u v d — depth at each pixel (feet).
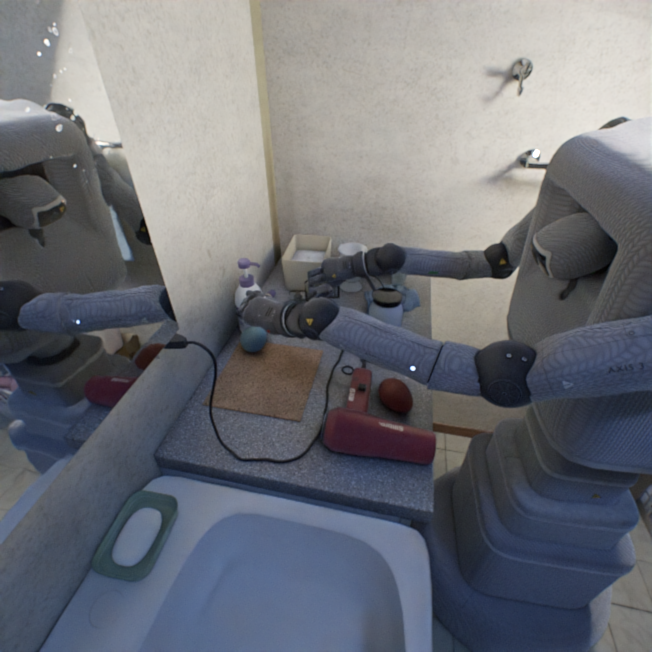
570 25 2.648
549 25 2.671
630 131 1.912
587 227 1.811
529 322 2.361
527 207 3.425
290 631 2.001
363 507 2.105
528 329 2.373
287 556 2.145
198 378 2.734
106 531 1.965
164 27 1.915
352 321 1.897
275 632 1.999
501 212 3.499
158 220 2.062
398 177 3.507
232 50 2.619
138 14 1.733
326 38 2.989
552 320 2.115
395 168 3.465
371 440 2.102
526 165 3.031
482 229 3.630
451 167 3.360
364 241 3.967
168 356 2.322
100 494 1.886
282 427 2.416
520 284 2.579
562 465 2.591
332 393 2.639
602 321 1.579
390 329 1.865
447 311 4.266
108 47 1.592
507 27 2.724
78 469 1.724
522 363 1.570
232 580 2.152
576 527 2.747
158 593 1.765
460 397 5.024
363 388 2.409
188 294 2.458
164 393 2.330
